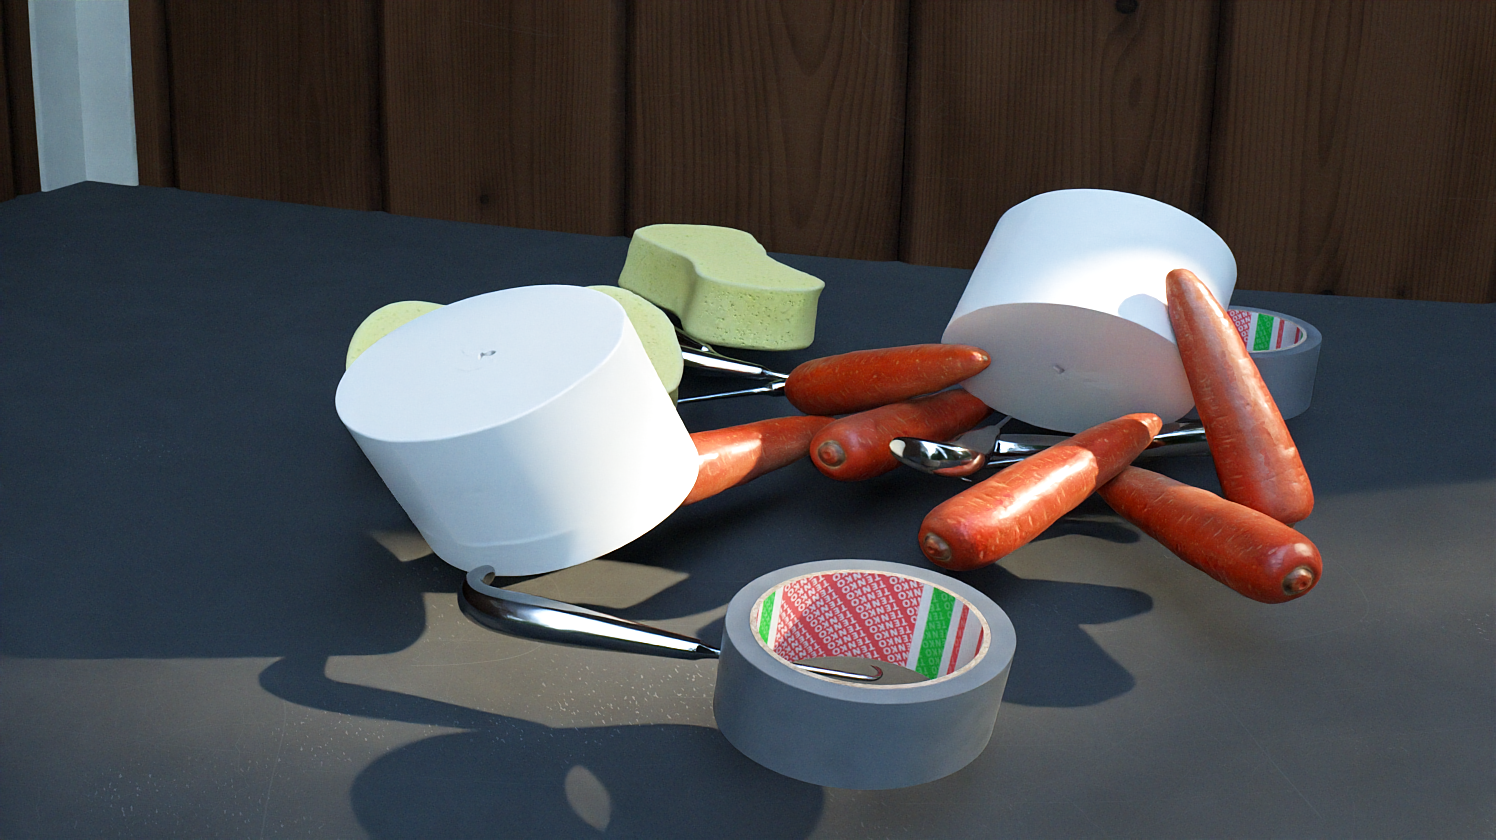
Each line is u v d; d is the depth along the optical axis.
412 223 1.389
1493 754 0.468
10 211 1.421
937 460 0.628
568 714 0.557
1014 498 0.614
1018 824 0.464
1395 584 0.619
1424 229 1.052
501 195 1.374
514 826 0.478
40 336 1.043
